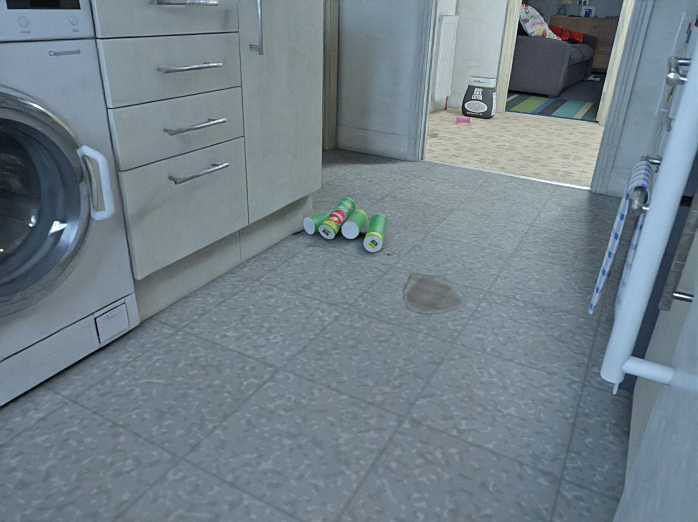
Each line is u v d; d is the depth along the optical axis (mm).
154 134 1308
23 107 985
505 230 2164
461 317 1554
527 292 1703
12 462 1026
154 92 1278
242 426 1132
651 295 1014
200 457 1053
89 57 1125
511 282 1761
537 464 1066
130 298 1384
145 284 1455
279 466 1039
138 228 1334
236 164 1606
